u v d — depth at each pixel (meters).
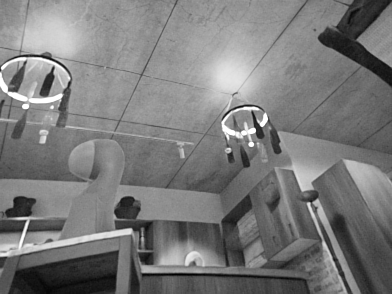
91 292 1.214
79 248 1.022
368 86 4.036
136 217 4.431
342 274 3.024
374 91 4.113
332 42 0.741
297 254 3.716
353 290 3.223
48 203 4.392
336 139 4.775
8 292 0.955
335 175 3.693
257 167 4.742
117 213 4.377
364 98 4.190
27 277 1.067
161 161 4.664
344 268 3.346
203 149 4.590
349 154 4.746
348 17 0.720
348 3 3.150
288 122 4.379
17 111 3.613
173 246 4.289
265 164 4.592
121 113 3.861
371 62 0.678
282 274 1.908
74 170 1.355
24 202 4.069
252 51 3.434
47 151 4.162
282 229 3.627
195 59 3.417
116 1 2.837
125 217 4.341
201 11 3.013
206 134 4.358
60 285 1.226
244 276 1.839
